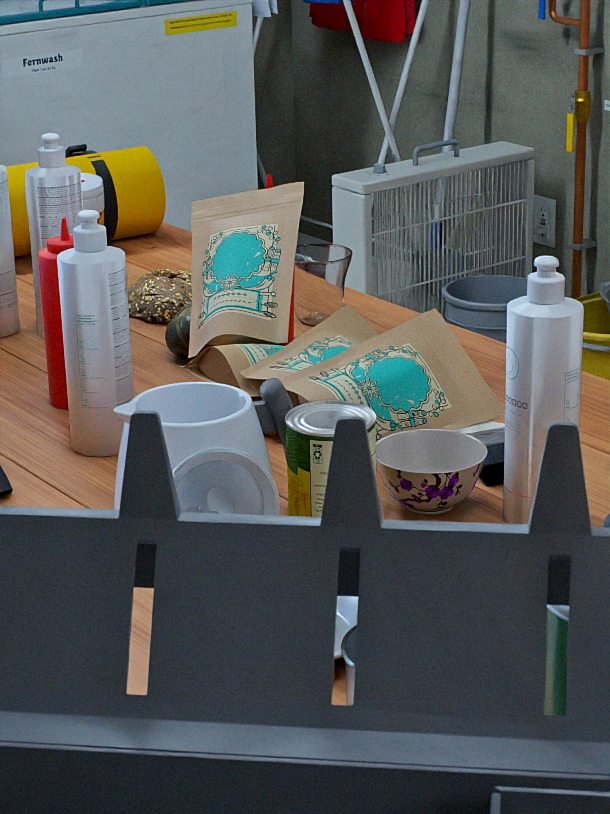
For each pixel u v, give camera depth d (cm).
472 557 65.0
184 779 63.4
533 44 391.9
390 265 379.0
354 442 65.0
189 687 65.5
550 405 138.5
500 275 379.3
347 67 448.5
